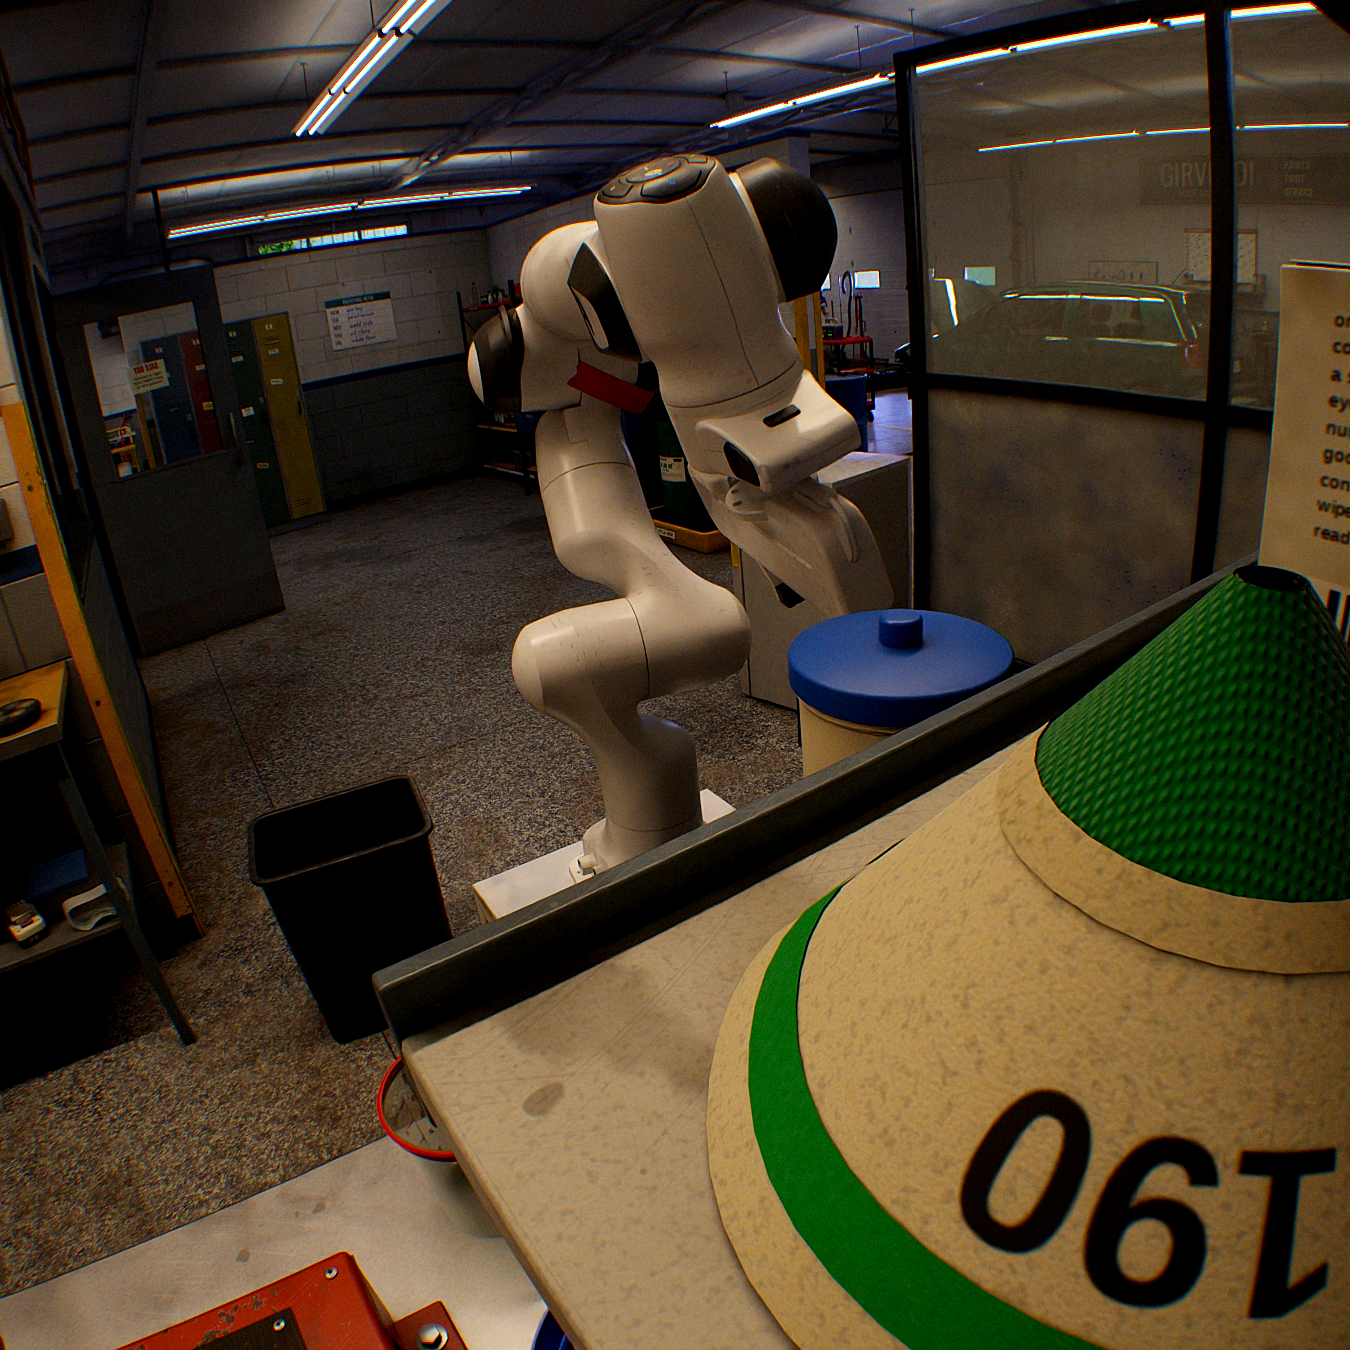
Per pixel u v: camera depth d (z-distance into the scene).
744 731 3.129
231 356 6.325
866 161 13.388
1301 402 0.210
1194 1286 0.077
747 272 0.454
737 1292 0.111
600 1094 0.147
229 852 2.692
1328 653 0.090
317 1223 0.567
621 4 5.341
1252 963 0.084
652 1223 0.122
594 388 0.905
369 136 8.104
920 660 0.380
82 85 4.575
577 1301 0.111
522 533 6.013
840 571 0.504
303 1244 0.550
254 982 2.119
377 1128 1.688
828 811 0.213
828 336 8.579
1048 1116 0.091
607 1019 0.163
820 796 0.209
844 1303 0.099
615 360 0.895
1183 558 2.507
